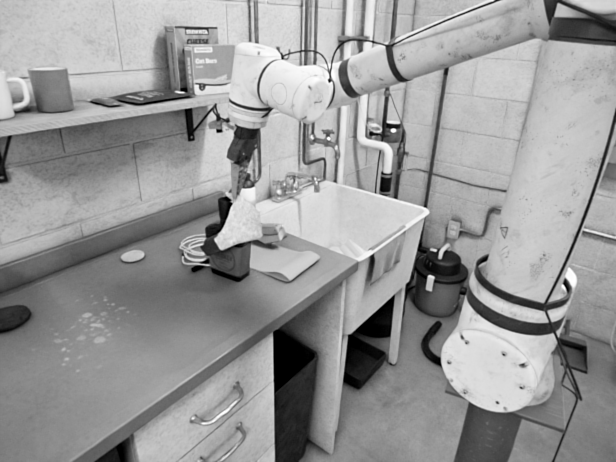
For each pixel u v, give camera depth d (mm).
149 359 919
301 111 862
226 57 1310
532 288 663
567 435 1820
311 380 1536
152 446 874
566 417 1906
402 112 2698
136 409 799
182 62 1289
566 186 589
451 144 2567
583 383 2094
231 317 1058
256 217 1147
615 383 2098
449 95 2483
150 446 869
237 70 929
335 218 2124
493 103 2348
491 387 728
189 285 1181
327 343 1516
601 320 2347
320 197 2002
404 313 2578
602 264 2259
